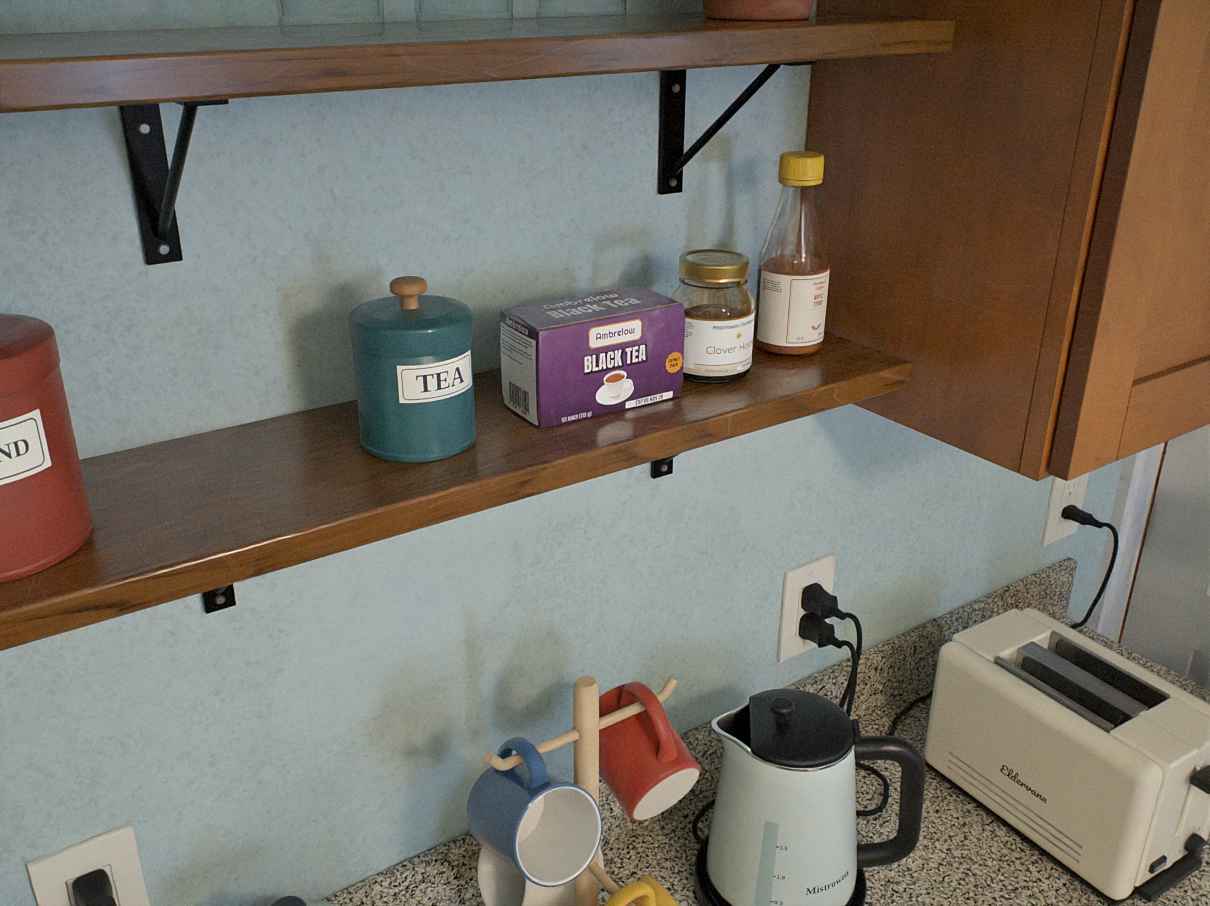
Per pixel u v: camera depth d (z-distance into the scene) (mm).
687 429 842
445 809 1101
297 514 703
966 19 888
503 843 879
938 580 1469
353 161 819
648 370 862
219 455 785
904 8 934
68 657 826
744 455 1170
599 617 1131
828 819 1068
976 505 1458
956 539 1459
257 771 958
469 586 1020
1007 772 1230
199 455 784
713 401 883
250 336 820
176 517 699
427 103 836
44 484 626
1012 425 941
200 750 918
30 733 830
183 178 755
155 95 552
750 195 1050
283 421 842
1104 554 1706
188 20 723
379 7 790
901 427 1308
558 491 1041
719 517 1181
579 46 677
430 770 1071
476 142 870
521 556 1043
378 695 1004
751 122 1020
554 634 1103
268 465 770
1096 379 889
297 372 851
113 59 536
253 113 766
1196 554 1677
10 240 709
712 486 1159
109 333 763
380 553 952
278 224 803
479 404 875
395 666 1003
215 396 821
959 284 953
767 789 1059
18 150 694
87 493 729
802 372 944
